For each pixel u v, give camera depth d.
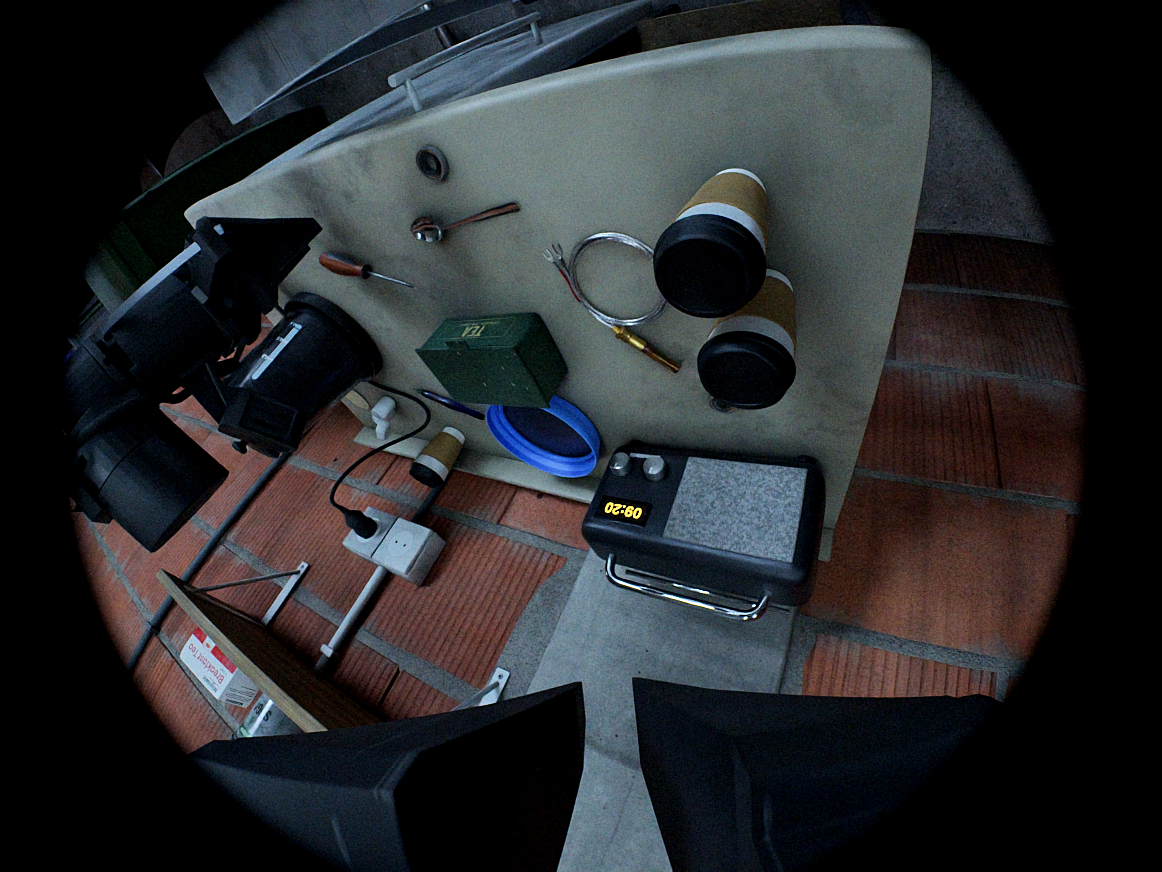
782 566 0.409
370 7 0.328
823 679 0.501
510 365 0.478
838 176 0.270
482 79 0.493
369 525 0.771
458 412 0.764
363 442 0.982
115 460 0.191
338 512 0.924
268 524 0.962
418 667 0.654
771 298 0.308
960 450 0.627
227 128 1.652
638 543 0.490
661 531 0.483
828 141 0.257
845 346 0.365
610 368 0.512
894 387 0.736
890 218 0.274
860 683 0.485
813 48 0.221
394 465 0.970
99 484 0.189
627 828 0.441
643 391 0.520
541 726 0.070
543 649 0.621
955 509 0.576
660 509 0.502
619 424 0.593
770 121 0.263
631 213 0.355
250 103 0.457
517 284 0.469
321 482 1.004
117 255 0.927
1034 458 0.576
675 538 0.469
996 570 0.507
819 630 0.539
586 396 0.574
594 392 0.561
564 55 0.605
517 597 0.689
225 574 0.896
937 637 0.487
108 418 0.188
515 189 0.380
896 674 0.478
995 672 0.434
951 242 0.938
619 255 0.390
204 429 1.353
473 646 0.656
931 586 0.526
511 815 0.054
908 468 0.637
